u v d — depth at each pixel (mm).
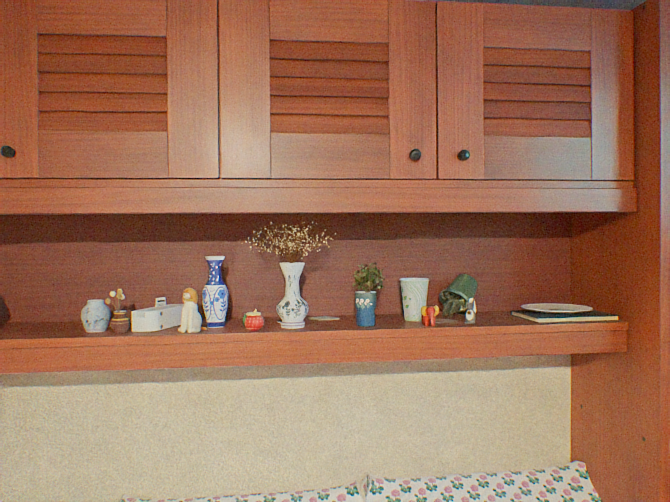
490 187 1425
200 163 1334
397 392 1729
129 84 1316
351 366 1710
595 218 1648
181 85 1325
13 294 1580
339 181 1380
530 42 1425
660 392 1383
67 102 1300
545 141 1435
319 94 1365
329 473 1709
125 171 1315
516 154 1427
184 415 1654
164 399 1647
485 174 1418
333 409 1706
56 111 1303
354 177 1379
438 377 1743
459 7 1401
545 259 1765
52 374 1608
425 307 1454
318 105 1370
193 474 1661
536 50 1438
